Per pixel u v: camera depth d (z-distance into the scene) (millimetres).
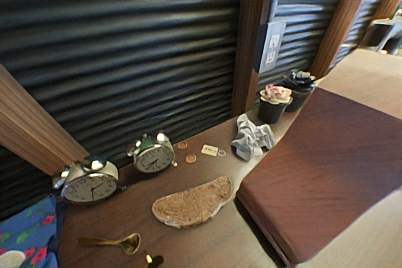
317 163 184
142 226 252
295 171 198
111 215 268
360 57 171
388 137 131
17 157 306
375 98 140
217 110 576
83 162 230
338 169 166
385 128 132
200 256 217
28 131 227
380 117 134
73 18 236
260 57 361
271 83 666
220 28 383
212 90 502
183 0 303
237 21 401
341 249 210
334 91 165
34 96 265
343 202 158
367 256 201
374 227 227
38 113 263
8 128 207
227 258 213
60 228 252
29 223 251
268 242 225
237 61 463
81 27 247
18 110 221
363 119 145
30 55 233
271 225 199
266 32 319
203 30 363
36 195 382
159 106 431
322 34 649
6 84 214
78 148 351
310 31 598
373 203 141
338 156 165
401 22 329
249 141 344
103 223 258
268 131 365
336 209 159
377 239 215
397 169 127
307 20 540
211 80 477
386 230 222
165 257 218
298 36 570
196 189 287
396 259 194
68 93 294
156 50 336
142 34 305
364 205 146
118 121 389
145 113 417
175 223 243
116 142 421
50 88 274
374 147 139
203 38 380
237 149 375
